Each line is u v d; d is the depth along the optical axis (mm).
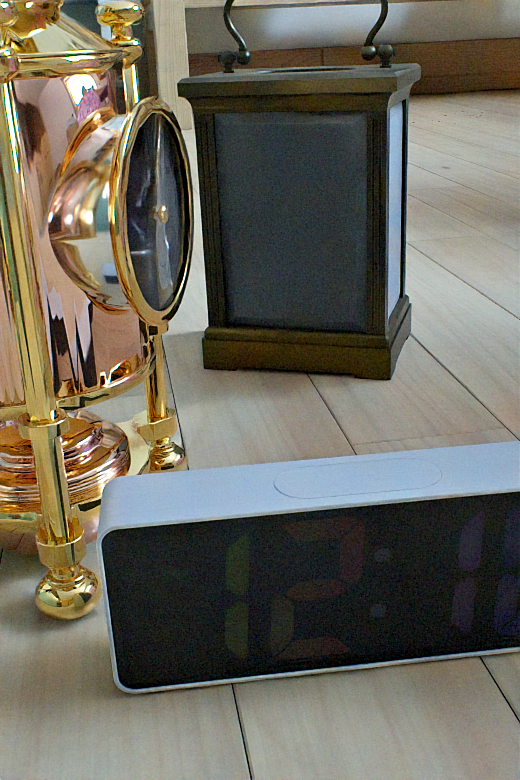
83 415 377
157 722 278
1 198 273
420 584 288
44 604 322
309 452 449
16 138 270
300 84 481
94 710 284
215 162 518
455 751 262
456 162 1330
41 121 288
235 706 284
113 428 387
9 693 293
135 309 310
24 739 273
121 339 334
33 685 296
